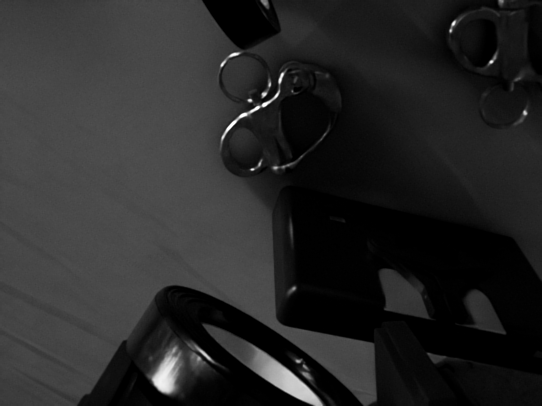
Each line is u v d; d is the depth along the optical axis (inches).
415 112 10.88
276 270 10.02
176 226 12.18
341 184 11.71
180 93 10.57
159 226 12.17
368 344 14.24
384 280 9.71
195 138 11.07
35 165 11.31
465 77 10.53
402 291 9.59
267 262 12.76
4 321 13.54
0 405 15.16
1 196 11.68
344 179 11.64
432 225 11.72
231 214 12.04
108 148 11.14
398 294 9.48
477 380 59.58
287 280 9.08
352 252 10.03
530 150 11.38
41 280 12.89
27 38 9.96
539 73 10.03
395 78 10.51
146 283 13.01
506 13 9.46
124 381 4.46
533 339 9.50
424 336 9.32
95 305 13.33
